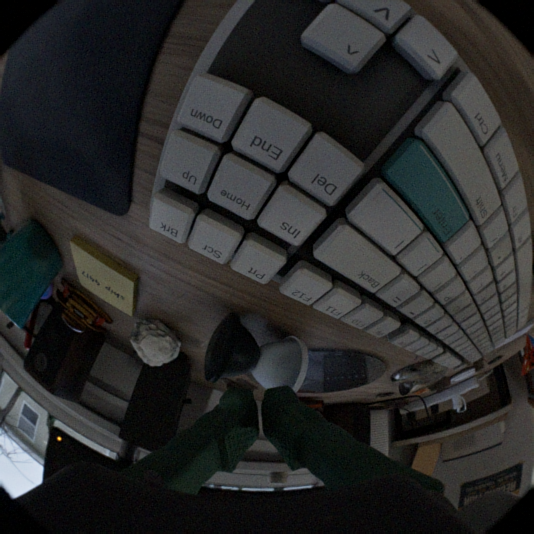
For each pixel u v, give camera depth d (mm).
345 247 68
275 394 88
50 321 198
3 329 179
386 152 52
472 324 95
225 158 52
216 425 67
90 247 128
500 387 259
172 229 70
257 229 81
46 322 191
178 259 126
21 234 95
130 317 210
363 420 364
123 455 196
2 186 78
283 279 88
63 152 68
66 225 116
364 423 354
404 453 506
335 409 407
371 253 68
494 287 68
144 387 203
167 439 170
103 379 318
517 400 337
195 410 388
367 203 56
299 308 146
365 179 60
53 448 77
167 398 206
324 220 74
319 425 66
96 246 129
